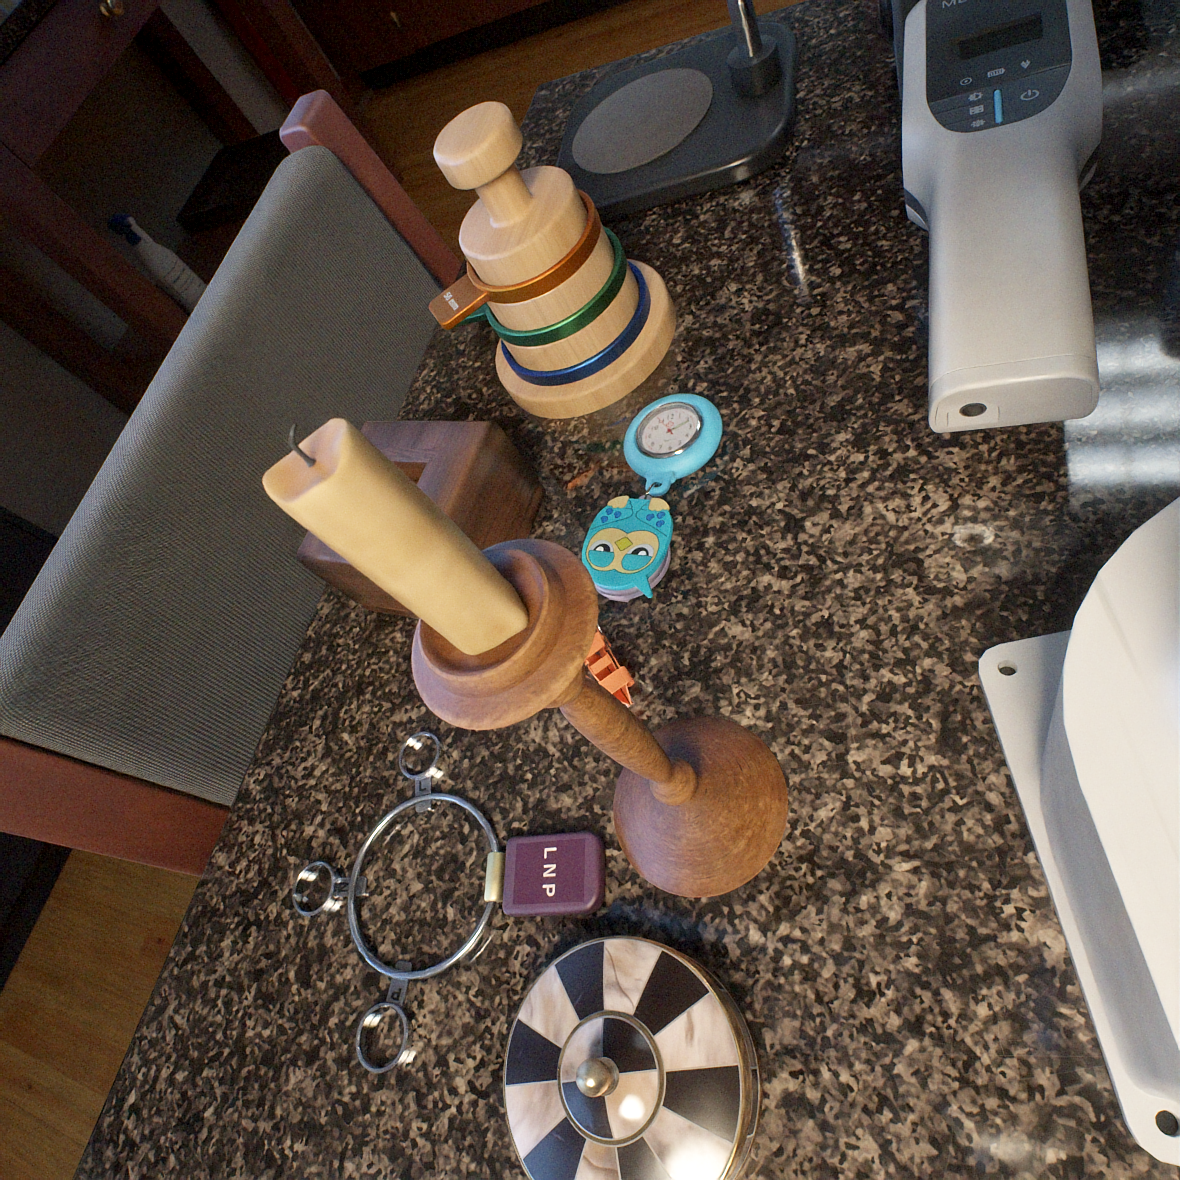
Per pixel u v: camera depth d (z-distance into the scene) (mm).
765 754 254
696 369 351
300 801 327
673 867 245
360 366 453
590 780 278
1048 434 269
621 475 340
